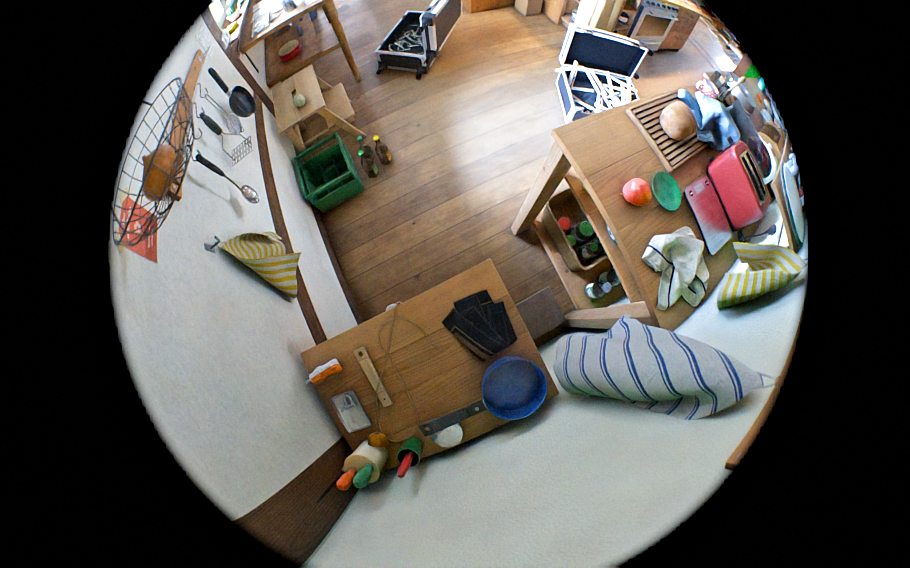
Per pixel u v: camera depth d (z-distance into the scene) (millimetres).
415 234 1713
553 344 1457
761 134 684
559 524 265
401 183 1770
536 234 1704
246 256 735
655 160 772
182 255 443
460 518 383
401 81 1918
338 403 750
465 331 774
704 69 2056
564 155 827
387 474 716
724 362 284
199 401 319
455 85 1901
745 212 621
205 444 262
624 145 780
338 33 1402
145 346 229
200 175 591
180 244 444
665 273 709
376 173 1752
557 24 2050
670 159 768
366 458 607
